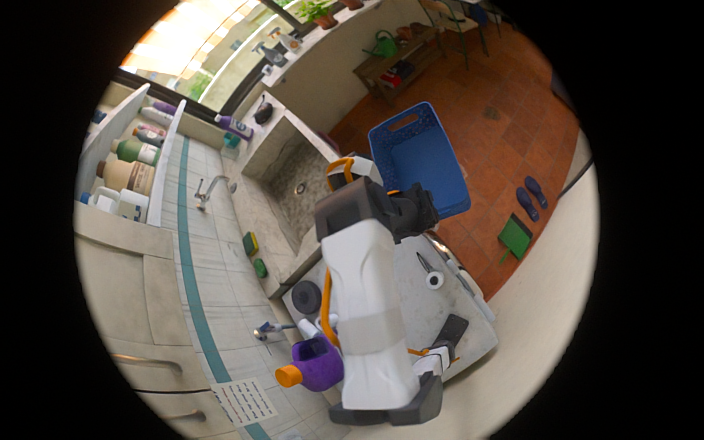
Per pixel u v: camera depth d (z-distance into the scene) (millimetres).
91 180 262
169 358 152
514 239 978
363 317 162
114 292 134
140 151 486
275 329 630
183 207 754
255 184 1176
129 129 616
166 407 81
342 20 915
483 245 1114
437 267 526
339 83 1565
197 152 1136
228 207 1043
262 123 1117
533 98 881
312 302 680
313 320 702
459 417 214
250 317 659
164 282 236
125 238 202
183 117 1039
